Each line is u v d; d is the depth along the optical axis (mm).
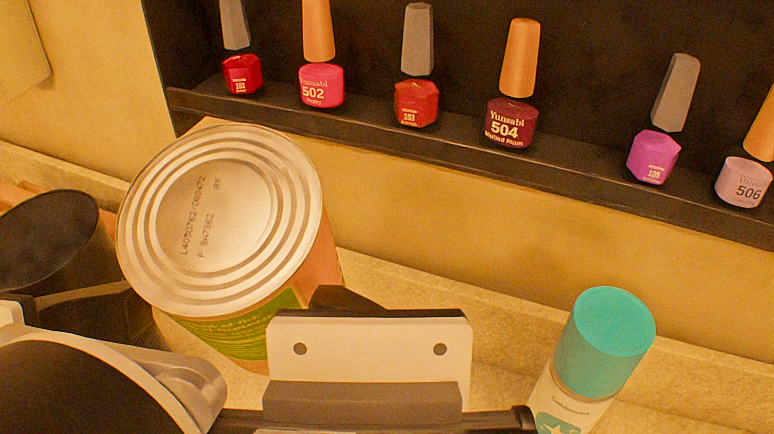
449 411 91
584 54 258
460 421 91
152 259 152
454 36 283
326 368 98
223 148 173
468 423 91
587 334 249
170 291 146
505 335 405
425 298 413
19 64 423
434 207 384
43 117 534
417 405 91
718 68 229
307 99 305
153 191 165
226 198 162
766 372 320
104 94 455
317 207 160
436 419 91
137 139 480
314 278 168
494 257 393
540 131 301
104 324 147
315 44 281
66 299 138
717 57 226
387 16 290
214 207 160
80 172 526
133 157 504
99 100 465
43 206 325
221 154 171
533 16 256
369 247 444
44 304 130
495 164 261
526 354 411
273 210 160
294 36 324
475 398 416
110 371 68
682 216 233
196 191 164
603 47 251
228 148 173
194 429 75
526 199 345
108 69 428
